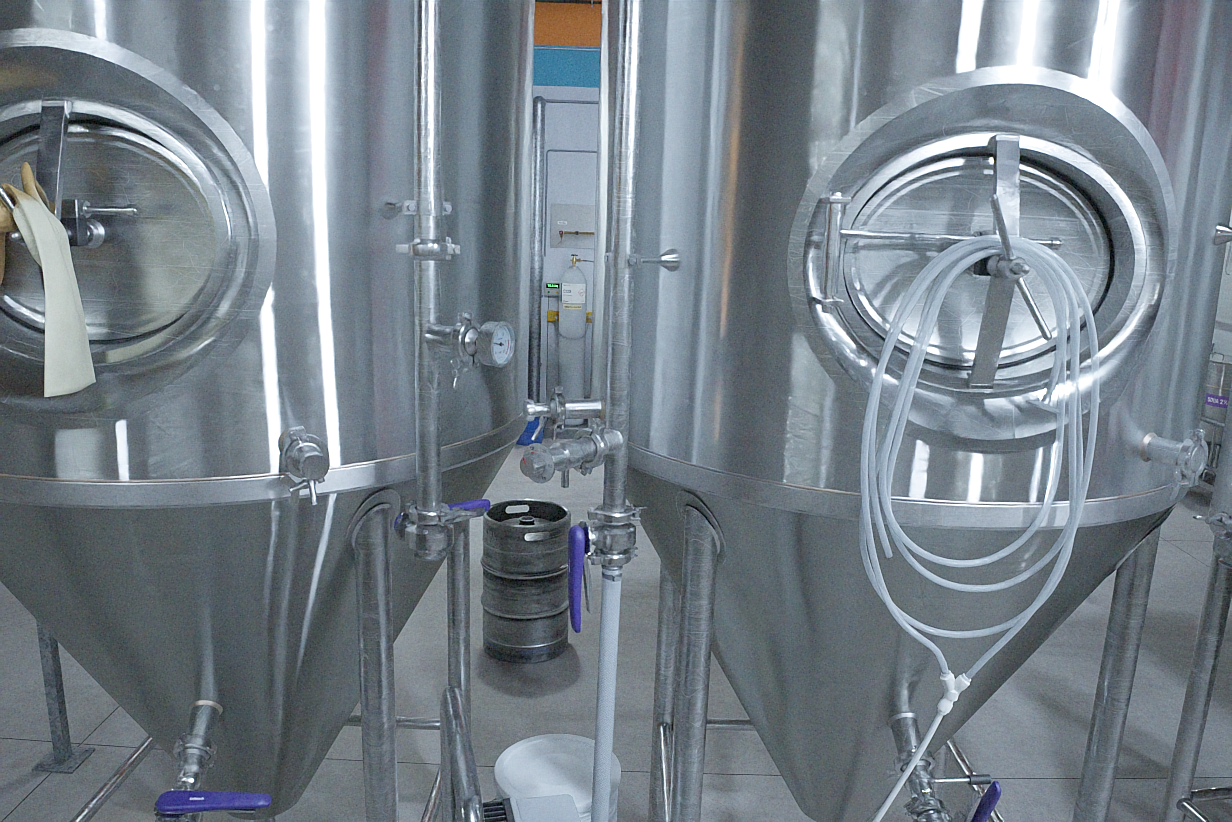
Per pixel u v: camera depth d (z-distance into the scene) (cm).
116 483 129.6
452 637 239.4
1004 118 129.9
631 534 149.5
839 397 136.1
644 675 366.5
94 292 135.0
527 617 366.3
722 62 137.3
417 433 138.1
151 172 131.2
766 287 138.3
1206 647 221.1
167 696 164.7
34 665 349.0
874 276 139.5
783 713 183.3
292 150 128.9
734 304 141.8
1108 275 139.5
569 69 749.4
